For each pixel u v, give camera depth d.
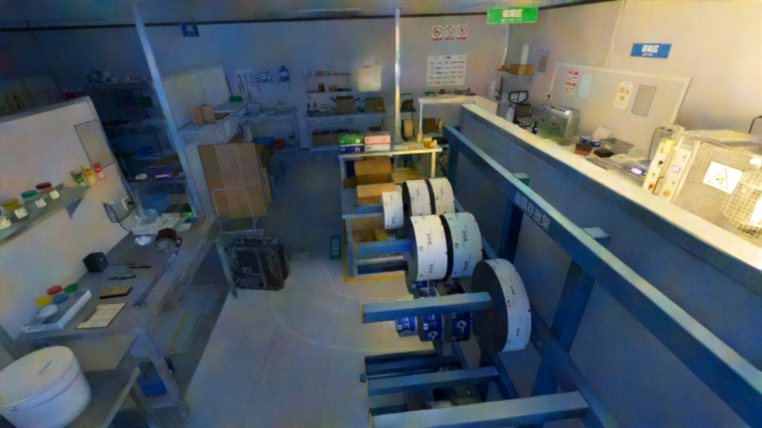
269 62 6.212
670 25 3.287
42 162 1.844
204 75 4.119
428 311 0.938
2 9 2.935
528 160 0.984
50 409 1.416
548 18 5.174
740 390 0.398
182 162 3.485
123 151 6.700
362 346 2.545
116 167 2.427
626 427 0.690
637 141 3.764
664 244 0.573
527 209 0.848
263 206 4.062
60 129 1.977
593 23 4.273
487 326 0.989
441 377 1.109
